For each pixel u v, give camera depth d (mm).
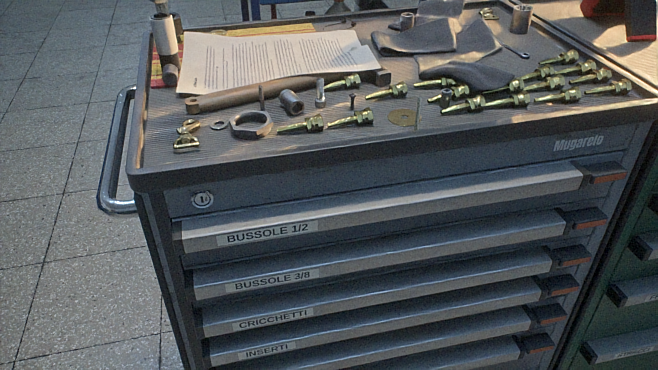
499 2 1019
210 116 690
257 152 595
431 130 627
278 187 627
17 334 1553
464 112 688
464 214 728
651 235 846
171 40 759
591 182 704
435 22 882
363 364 897
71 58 3201
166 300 692
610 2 921
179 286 688
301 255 690
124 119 829
